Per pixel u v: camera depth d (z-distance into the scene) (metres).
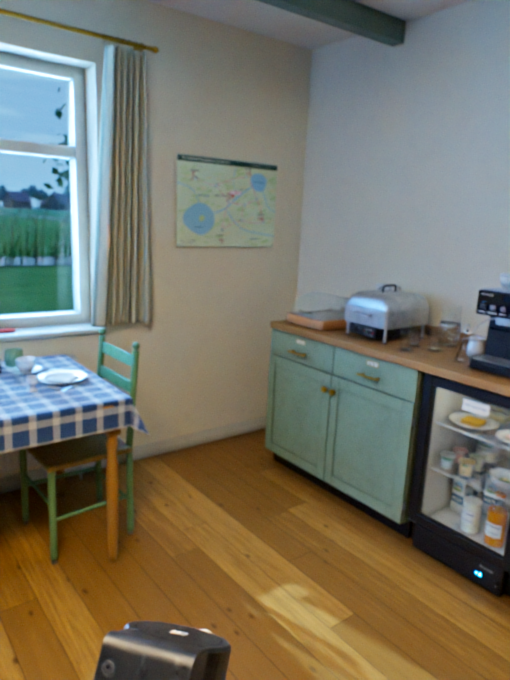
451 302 2.944
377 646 2.003
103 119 2.754
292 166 3.666
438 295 3.003
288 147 3.614
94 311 2.971
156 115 3.030
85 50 2.744
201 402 3.614
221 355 3.634
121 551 2.485
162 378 3.397
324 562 2.472
